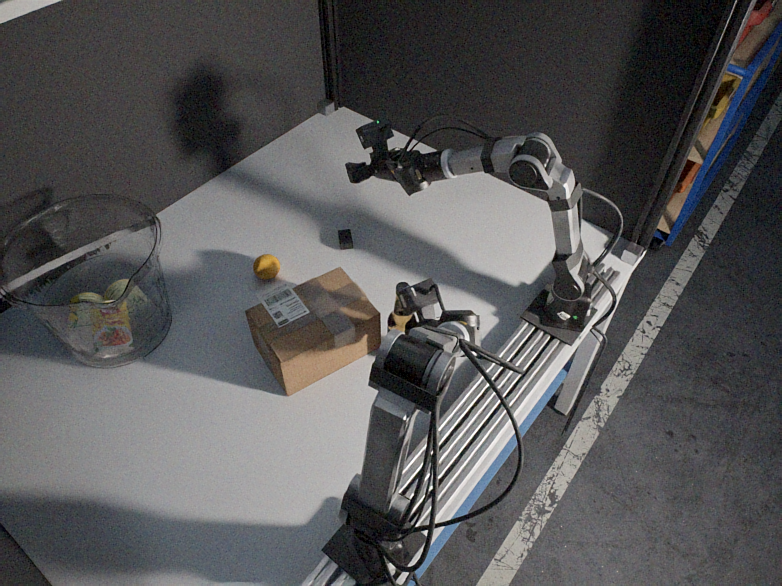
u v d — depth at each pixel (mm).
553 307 1307
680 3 1152
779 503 1920
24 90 1184
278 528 1066
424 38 1590
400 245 1540
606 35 1282
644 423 2106
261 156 1776
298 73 1776
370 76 1800
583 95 1400
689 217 2824
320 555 1037
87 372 1274
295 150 1798
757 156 3153
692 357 2295
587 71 1358
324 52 1803
